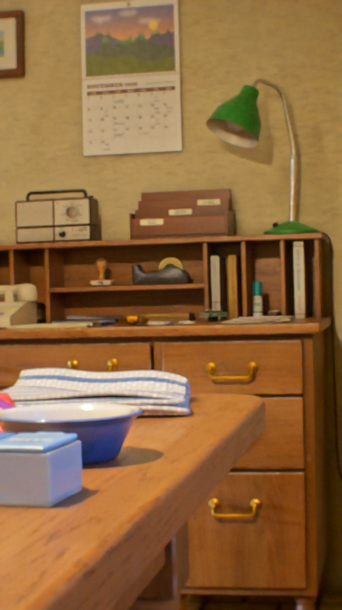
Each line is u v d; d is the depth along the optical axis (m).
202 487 0.606
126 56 3.013
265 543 2.489
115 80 3.019
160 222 2.862
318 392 2.638
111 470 0.570
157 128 3.000
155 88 2.998
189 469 0.576
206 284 2.838
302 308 2.799
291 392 2.470
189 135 2.991
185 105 2.991
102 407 0.644
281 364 2.473
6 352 2.597
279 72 2.940
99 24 3.026
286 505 2.478
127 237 3.031
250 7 2.950
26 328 2.597
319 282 2.782
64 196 3.063
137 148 3.012
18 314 2.702
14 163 3.089
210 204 2.916
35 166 3.077
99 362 2.554
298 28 2.927
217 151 2.977
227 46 2.965
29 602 0.326
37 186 3.077
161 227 2.862
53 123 3.064
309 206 2.933
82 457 0.585
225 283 2.973
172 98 2.990
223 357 2.498
